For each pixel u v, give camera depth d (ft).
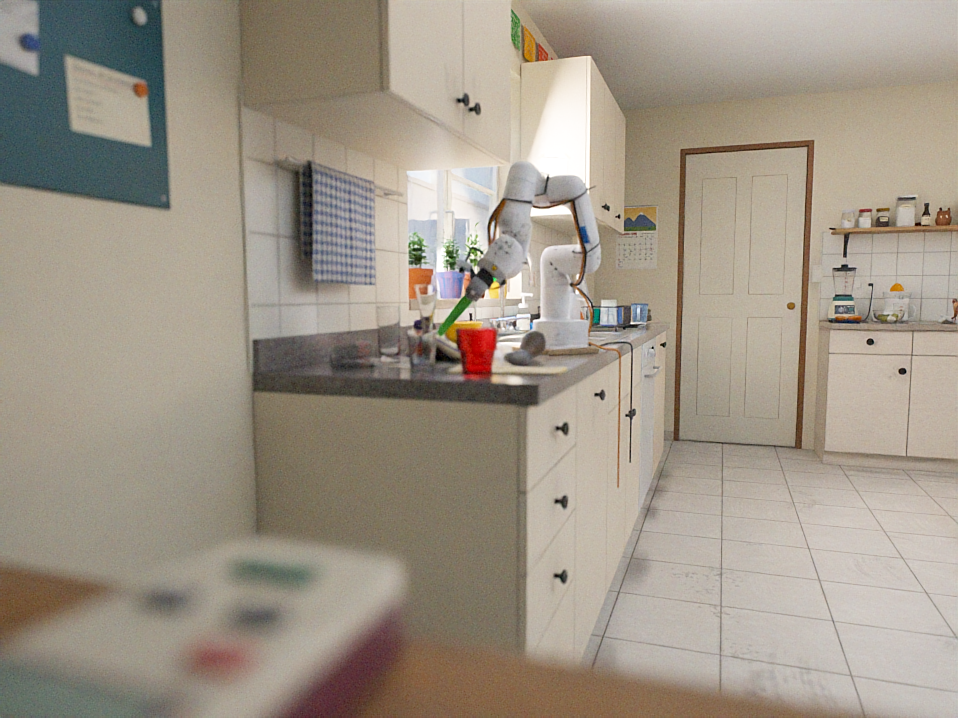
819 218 15.414
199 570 1.026
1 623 1.169
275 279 4.960
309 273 5.364
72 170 3.392
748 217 15.949
